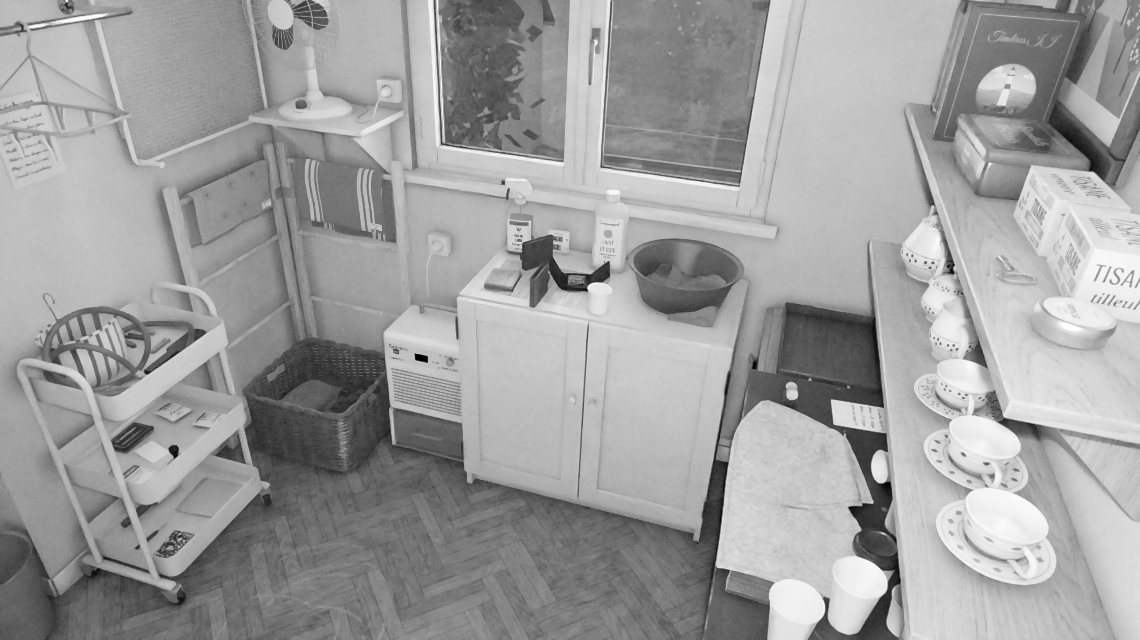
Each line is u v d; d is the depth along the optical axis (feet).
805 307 7.641
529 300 7.028
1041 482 3.393
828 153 6.953
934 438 3.533
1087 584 2.895
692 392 6.955
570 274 7.644
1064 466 3.356
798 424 5.886
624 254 7.695
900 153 6.766
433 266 8.940
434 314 8.556
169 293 7.630
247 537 7.700
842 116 6.760
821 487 5.208
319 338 10.091
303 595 7.115
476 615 7.003
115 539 7.192
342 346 9.370
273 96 8.455
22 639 6.382
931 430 3.691
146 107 6.866
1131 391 2.199
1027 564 2.889
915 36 6.284
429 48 7.663
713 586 4.507
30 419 6.385
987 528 2.843
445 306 8.446
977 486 3.257
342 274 9.424
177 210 7.336
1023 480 3.304
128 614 6.857
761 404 5.972
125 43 6.596
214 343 6.770
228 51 7.794
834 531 4.894
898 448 3.560
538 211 8.157
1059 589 2.868
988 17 4.017
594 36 7.082
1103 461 2.523
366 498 8.249
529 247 7.604
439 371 8.203
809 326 7.475
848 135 6.824
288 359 9.213
